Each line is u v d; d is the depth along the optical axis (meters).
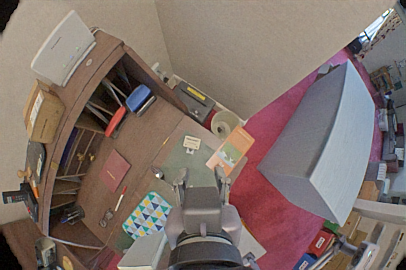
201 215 0.064
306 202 0.819
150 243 0.376
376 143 1.609
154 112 0.537
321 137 0.674
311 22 0.229
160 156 0.514
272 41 0.384
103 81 0.406
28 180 0.161
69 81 0.247
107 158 0.489
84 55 0.253
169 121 0.537
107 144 0.498
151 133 0.524
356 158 0.580
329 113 0.729
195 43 0.639
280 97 1.425
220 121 1.316
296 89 1.471
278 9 0.262
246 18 0.358
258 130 1.340
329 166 0.546
